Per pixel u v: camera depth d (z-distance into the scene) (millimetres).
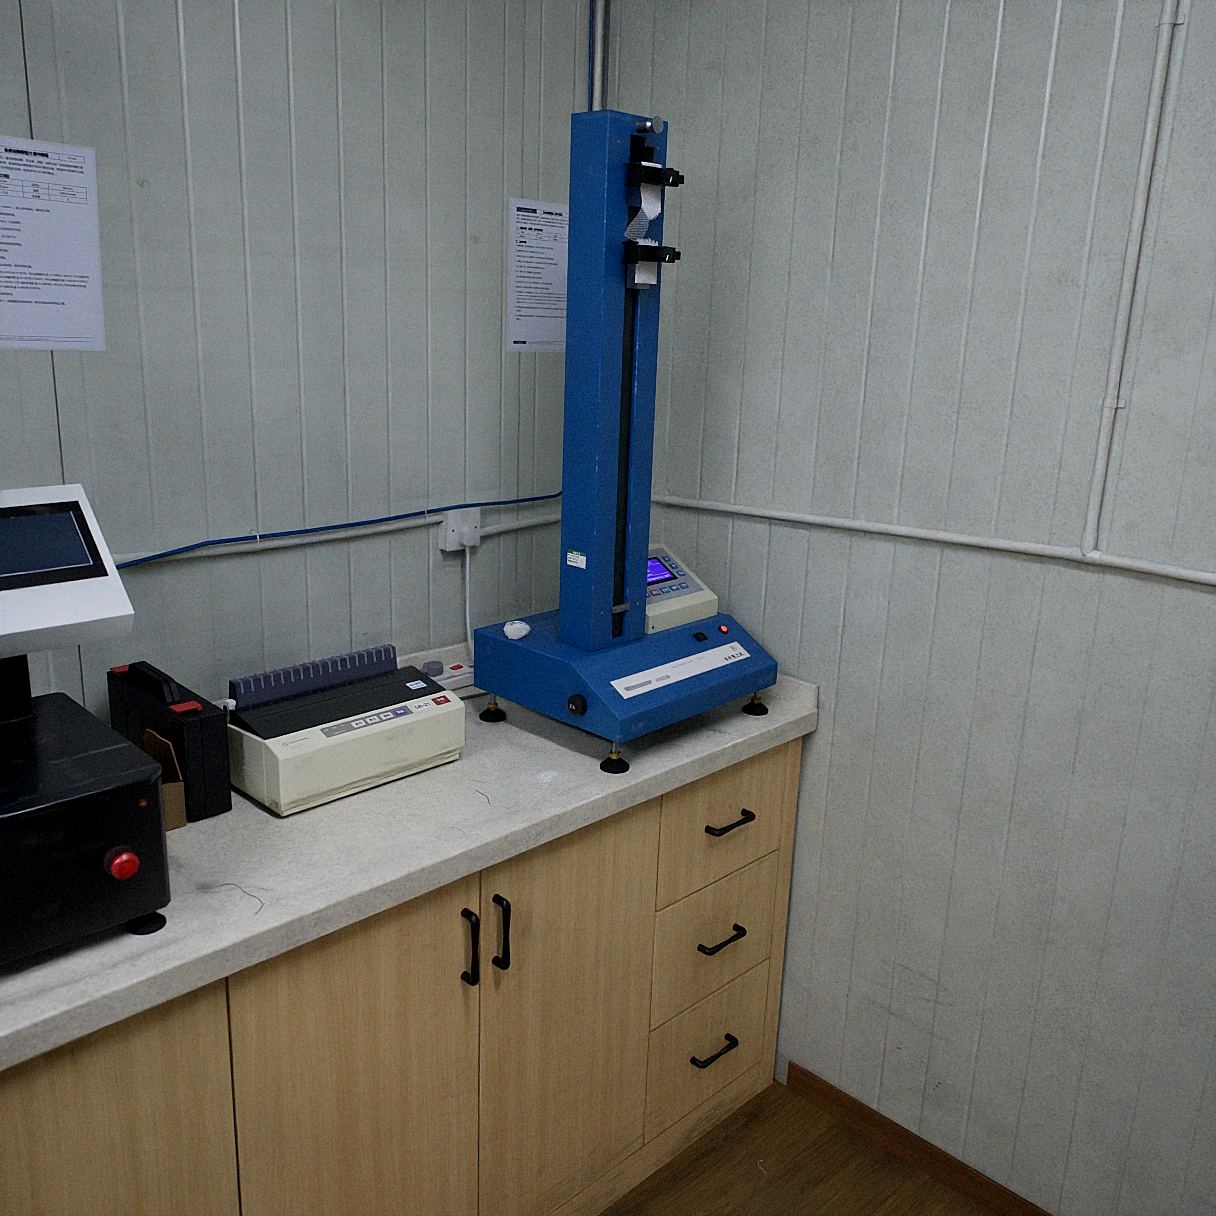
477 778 1896
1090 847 1930
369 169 2068
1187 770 1796
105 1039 1336
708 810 2124
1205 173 1641
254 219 1933
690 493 2437
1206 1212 1891
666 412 2447
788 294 2179
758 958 2368
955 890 2132
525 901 1812
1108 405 1769
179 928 1427
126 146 1762
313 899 1505
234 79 1859
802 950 2423
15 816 1256
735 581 2388
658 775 1949
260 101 1898
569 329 1914
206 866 1580
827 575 2221
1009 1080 2116
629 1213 2155
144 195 1796
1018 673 1971
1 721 1499
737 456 2331
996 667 1999
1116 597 1830
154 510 1916
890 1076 2312
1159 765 1826
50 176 1693
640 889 2024
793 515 2231
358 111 2029
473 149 2220
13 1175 1289
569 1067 1986
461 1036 1772
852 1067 2378
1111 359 1757
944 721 2090
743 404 2298
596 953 1972
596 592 1989
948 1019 2190
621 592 2053
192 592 1995
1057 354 1834
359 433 2171
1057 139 1779
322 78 1967
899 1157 2319
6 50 1619
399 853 1636
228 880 1545
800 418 2205
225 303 1928
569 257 1886
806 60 2069
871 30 1970
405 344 2203
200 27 1803
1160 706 1809
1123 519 1803
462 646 2448
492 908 1761
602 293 1850
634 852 1989
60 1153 1325
